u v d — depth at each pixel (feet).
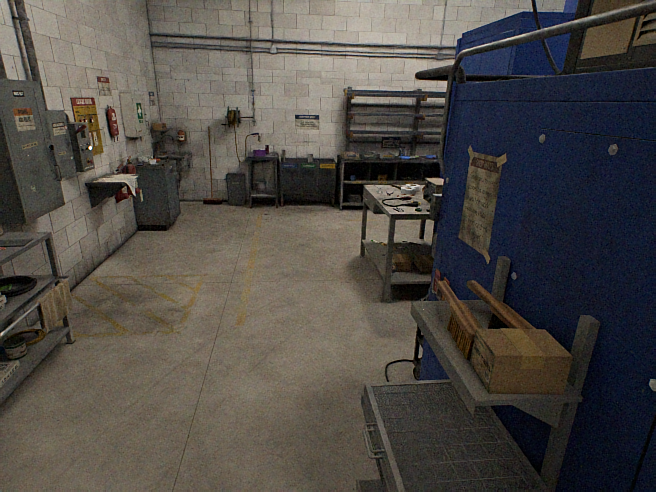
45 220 11.821
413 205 12.739
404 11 22.266
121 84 17.500
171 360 9.871
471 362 3.006
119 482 6.811
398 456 3.342
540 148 3.250
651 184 2.302
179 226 19.854
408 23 22.480
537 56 10.670
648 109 2.343
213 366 9.684
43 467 7.073
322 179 23.364
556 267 3.074
